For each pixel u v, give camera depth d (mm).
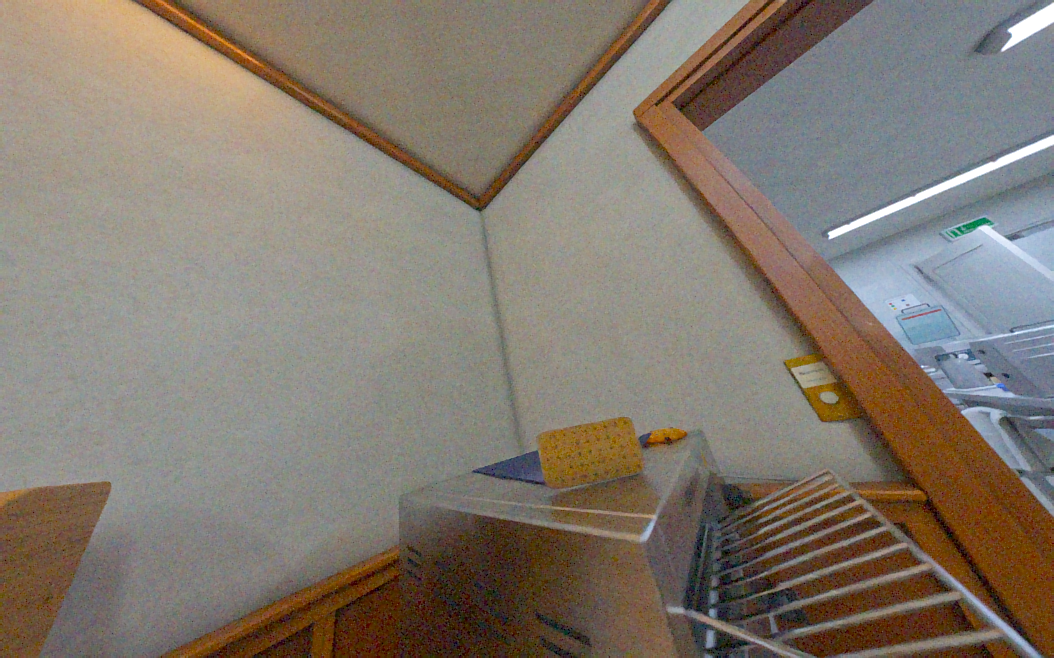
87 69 396
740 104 1010
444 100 829
